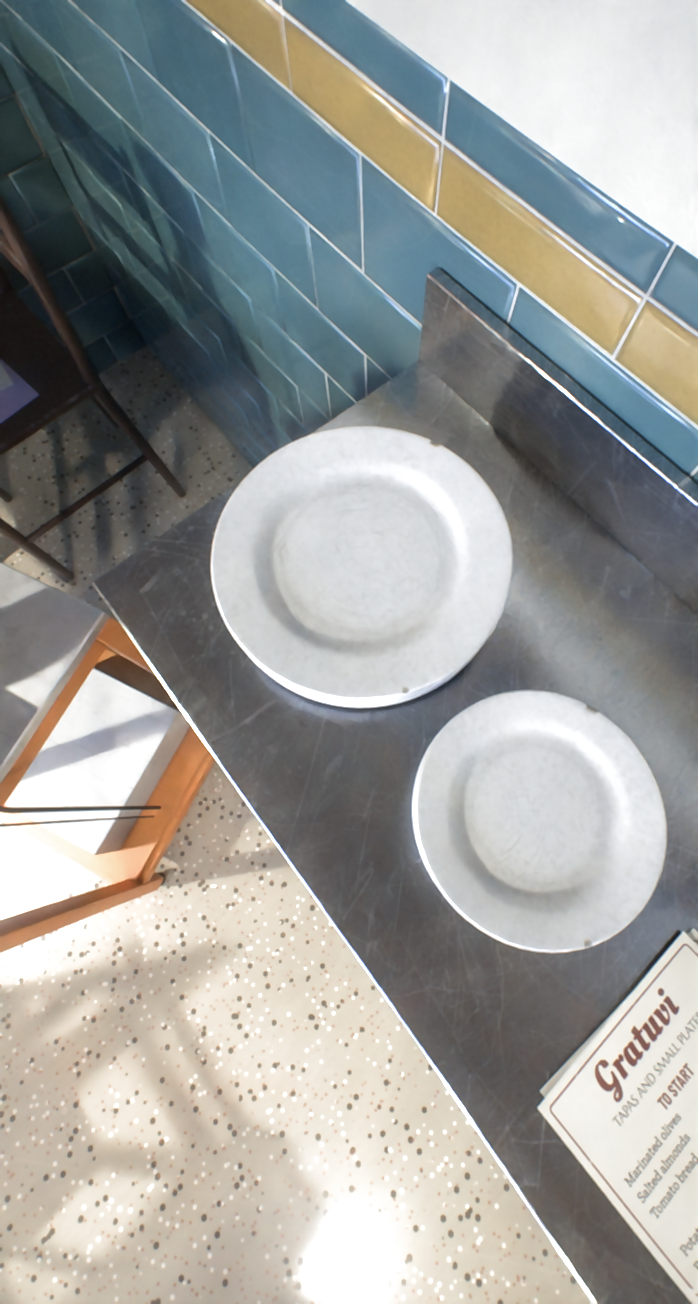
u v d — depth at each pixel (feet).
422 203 1.387
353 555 1.367
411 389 1.696
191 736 3.847
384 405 1.679
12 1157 3.528
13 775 1.883
